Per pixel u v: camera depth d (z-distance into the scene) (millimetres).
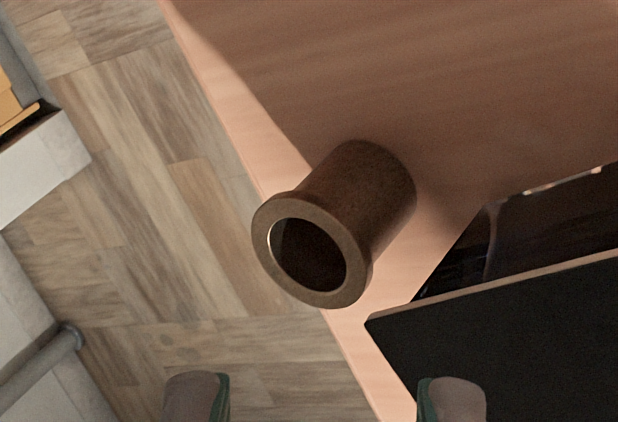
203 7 332
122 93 1593
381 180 316
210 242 1673
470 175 313
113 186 1725
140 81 1558
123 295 1878
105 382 2071
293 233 326
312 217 300
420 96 307
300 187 313
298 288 320
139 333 1916
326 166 319
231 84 344
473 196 317
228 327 1767
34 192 1632
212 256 1689
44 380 2015
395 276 352
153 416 2045
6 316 1972
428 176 321
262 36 326
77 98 1654
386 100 314
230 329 1767
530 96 288
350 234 296
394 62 305
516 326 249
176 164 1615
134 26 1503
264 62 331
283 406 1806
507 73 288
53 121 1669
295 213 303
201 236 1676
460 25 287
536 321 245
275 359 1747
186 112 1542
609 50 269
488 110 297
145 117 1595
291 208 303
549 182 300
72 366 2060
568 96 282
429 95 305
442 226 329
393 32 300
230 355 1807
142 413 2061
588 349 241
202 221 1655
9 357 1967
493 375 261
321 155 340
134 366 1985
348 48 311
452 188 319
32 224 1908
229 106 350
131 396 2048
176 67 1503
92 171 1733
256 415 1862
